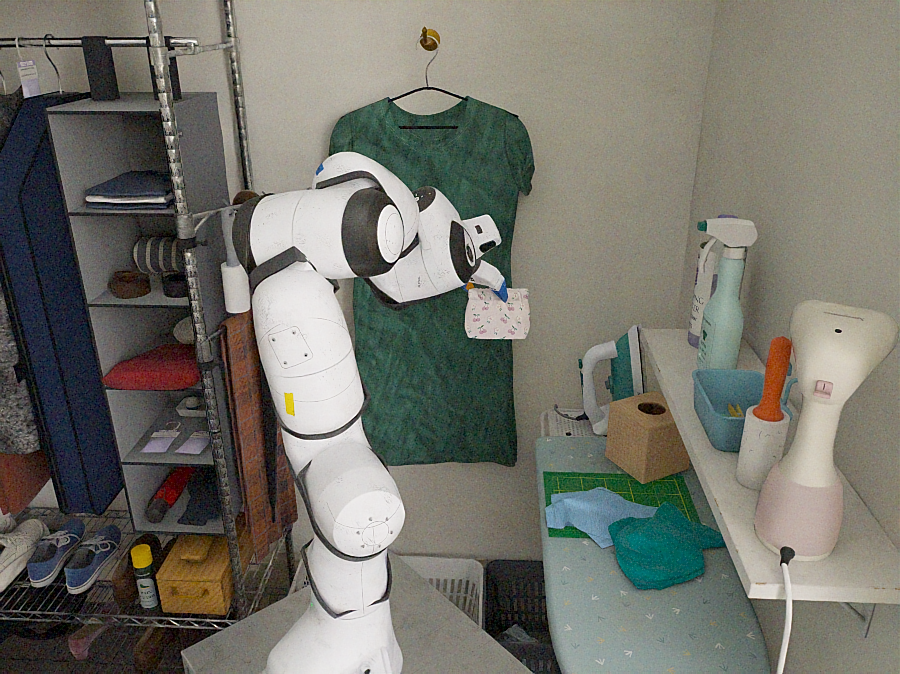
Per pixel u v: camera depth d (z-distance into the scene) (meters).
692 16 1.698
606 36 1.726
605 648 1.203
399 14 1.736
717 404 1.196
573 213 1.896
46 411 1.572
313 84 1.811
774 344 0.929
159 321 1.933
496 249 1.854
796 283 1.207
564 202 1.886
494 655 1.163
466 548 2.339
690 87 1.758
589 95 1.780
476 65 1.769
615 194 1.870
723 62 1.624
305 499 0.964
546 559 1.399
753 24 1.437
